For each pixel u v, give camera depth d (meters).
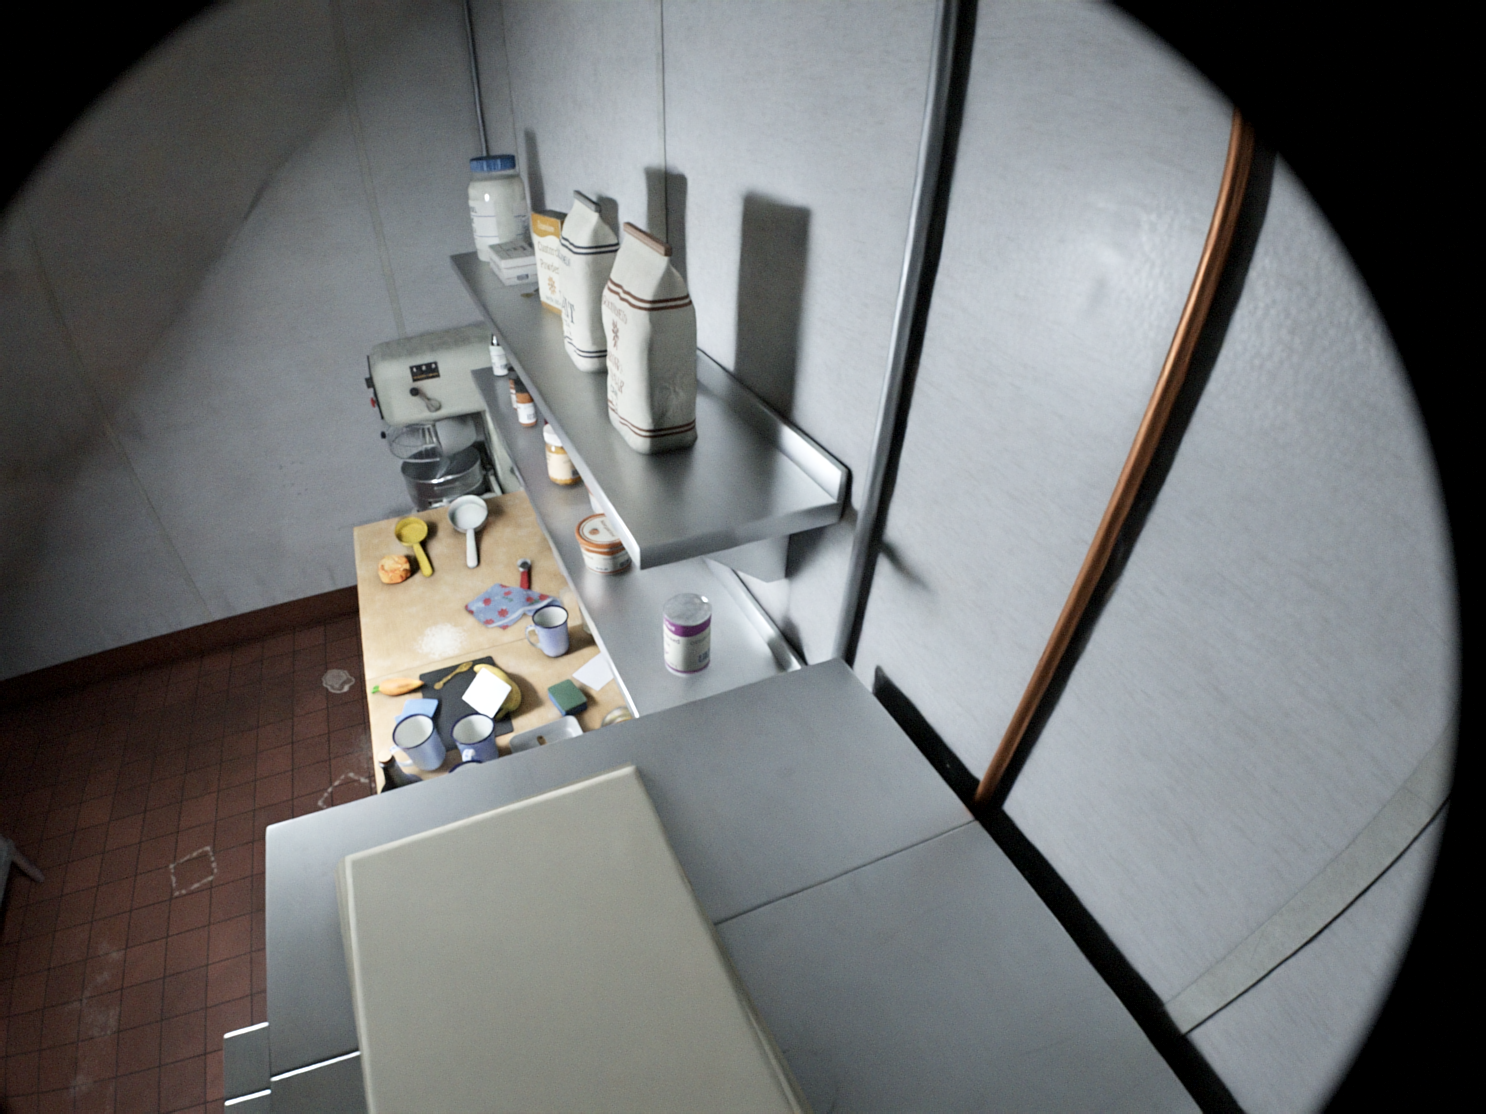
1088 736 0.581
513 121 1.868
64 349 2.242
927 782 0.734
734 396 1.022
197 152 2.036
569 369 1.179
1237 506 0.406
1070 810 0.622
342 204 2.325
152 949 2.149
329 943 0.618
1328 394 0.330
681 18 0.855
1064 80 0.413
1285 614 0.393
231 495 2.846
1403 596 0.317
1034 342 0.522
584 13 1.158
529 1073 0.530
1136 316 0.433
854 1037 0.550
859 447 0.790
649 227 1.180
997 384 0.572
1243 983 0.470
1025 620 0.619
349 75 2.064
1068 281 0.474
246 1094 0.539
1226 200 0.331
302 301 2.484
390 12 1.979
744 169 0.839
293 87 2.025
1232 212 0.333
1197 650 0.461
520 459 1.665
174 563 2.931
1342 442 0.331
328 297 2.510
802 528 0.847
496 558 2.165
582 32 1.196
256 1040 0.572
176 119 1.940
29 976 2.047
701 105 0.886
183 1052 1.908
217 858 2.412
